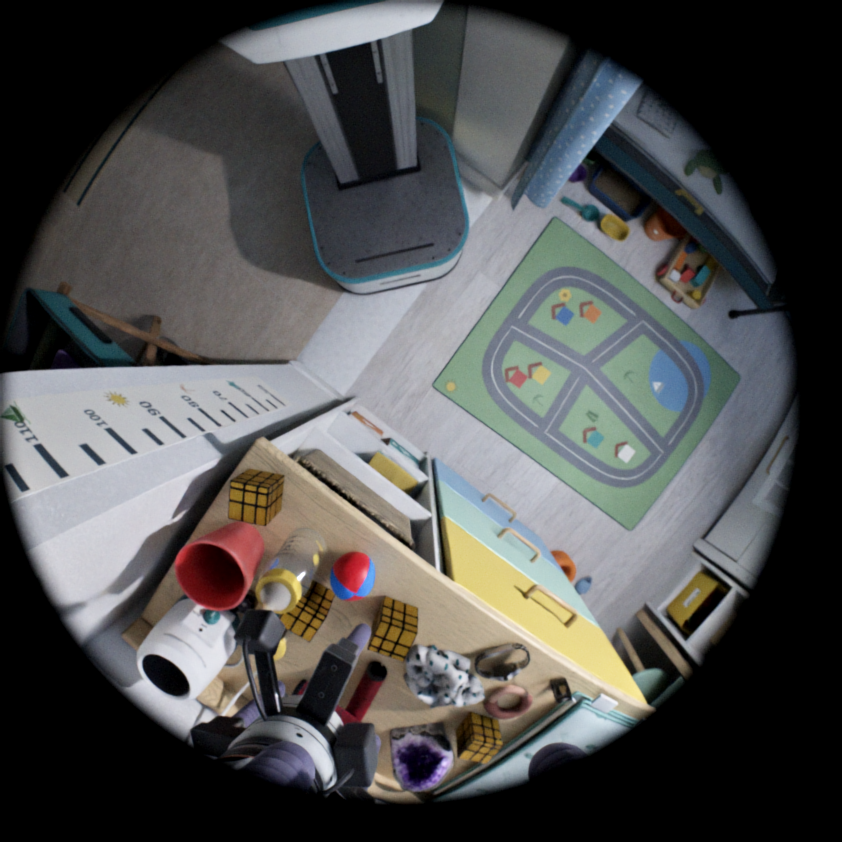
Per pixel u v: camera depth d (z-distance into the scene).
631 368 1.303
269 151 1.312
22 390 0.336
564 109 0.672
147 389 0.535
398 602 0.521
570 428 1.343
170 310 1.406
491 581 0.640
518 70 0.693
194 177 1.341
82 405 0.399
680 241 1.243
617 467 1.345
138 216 1.373
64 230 1.403
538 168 0.892
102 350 0.828
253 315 1.385
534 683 0.529
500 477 1.386
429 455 1.346
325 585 0.532
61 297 0.872
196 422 0.558
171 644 0.427
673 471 1.331
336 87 0.645
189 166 1.338
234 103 1.298
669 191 1.001
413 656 0.513
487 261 1.305
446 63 0.839
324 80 0.617
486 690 0.535
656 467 1.334
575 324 1.301
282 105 1.288
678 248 1.212
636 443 1.331
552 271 1.287
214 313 1.394
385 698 0.549
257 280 1.369
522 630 0.537
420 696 0.506
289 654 0.551
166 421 0.503
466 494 1.115
